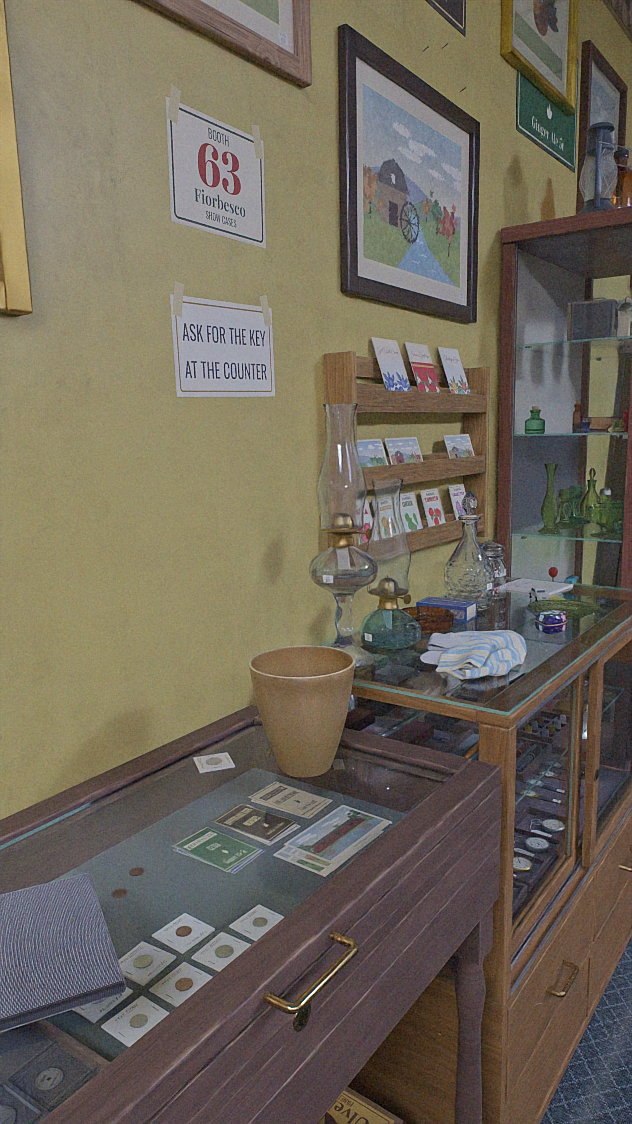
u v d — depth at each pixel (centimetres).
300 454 145.7
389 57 154.8
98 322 106.3
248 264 129.7
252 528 136.3
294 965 70.7
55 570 104.0
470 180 189.5
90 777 111.8
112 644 113.0
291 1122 72.6
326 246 146.7
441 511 186.8
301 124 137.7
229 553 131.9
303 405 145.2
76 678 108.3
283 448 141.4
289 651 115.7
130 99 107.4
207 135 119.5
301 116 137.5
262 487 137.5
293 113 135.7
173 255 116.2
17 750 101.7
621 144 282.0
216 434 126.9
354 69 145.5
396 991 88.0
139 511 115.0
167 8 109.0
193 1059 60.4
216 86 120.3
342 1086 79.8
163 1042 61.1
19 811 98.8
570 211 251.4
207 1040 61.6
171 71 112.9
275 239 134.7
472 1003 112.3
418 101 167.6
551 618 156.8
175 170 114.9
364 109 151.5
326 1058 76.7
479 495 201.2
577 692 154.2
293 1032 71.5
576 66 236.9
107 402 108.6
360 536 157.6
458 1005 113.9
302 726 104.1
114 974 67.6
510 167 210.9
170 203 114.7
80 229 102.7
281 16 129.8
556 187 239.6
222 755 115.7
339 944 76.9
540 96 222.8
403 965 88.9
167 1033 62.0
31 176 96.3
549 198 235.7
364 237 155.3
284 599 145.5
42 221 98.1
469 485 202.3
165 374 116.9
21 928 74.2
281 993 69.8
